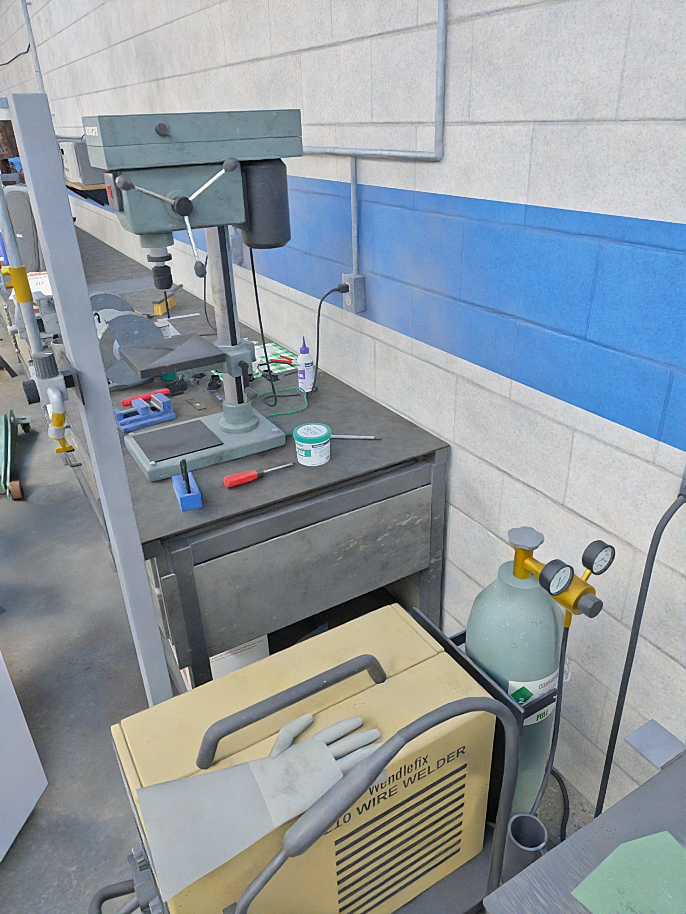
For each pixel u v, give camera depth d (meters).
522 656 1.145
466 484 1.873
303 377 2.212
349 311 2.103
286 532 1.686
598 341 1.349
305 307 2.465
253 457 1.825
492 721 1.035
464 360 1.737
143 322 2.166
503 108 1.406
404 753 0.949
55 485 3.405
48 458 3.682
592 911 0.697
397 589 2.412
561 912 0.698
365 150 1.840
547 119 1.316
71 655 2.315
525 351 1.536
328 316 2.327
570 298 1.382
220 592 1.640
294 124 1.589
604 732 1.641
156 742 0.977
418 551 1.960
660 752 0.870
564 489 1.542
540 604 1.149
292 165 2.269
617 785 1.650
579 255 1.335
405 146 1.719
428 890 1.143
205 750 0.924
